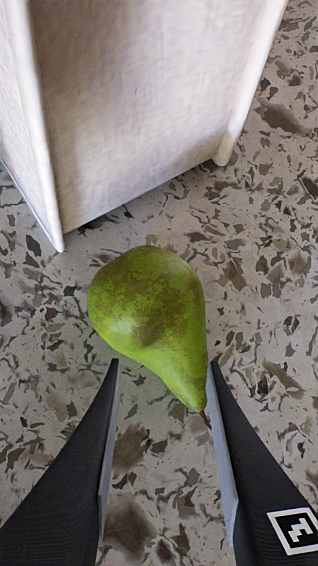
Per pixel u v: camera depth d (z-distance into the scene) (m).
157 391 0.257
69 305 0.267
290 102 0.326
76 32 0.151
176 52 0.195
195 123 0.242
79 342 0.261
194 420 0.254
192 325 0.227
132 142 0.227
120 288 0.217
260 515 0.130
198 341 0.232
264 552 0.119
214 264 0.283
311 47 0.343
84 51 0.161
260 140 0.314
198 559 0.234
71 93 0.170
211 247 0.286
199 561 0.234
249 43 0.205
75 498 0.134
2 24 0.135
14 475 0.237
